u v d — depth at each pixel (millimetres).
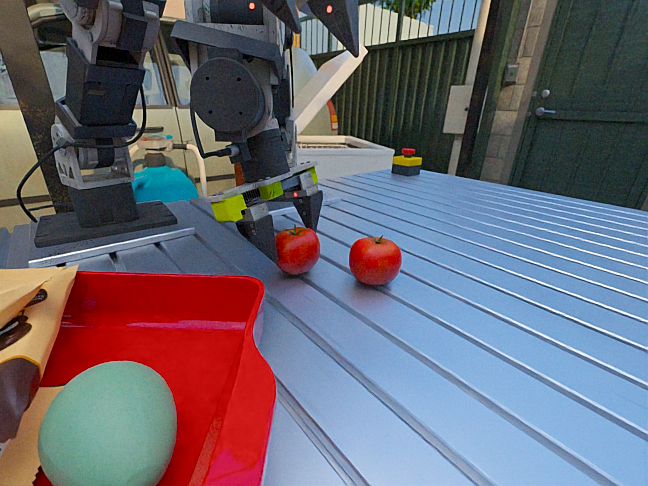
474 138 2273
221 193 306
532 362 265
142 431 143
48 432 140
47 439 139
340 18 238
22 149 1460
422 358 272
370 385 245
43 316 202
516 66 2499
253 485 115
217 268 400
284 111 569
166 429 153
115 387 152
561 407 225
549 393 236
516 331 302
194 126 290
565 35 2277
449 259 444
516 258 461
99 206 458
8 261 402
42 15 1481
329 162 1568
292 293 352
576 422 214
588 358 274
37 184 1531
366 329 298
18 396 149
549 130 2487
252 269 401
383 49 3330
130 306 279
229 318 282
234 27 277
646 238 544
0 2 672
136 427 143
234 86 252
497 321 316
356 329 298
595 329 312
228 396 152
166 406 161
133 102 407
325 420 210
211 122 260
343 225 569
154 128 1752
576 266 436
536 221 613
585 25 2185
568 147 2422
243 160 326
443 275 401
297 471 180
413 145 3327
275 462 185
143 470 137
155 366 238
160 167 1546
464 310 331
